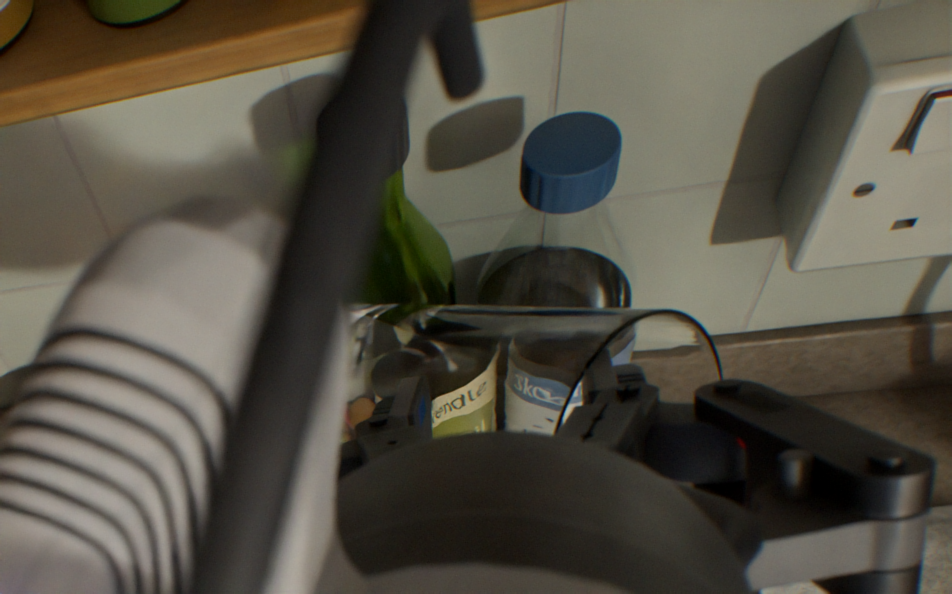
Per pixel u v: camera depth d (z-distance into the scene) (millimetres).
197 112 363
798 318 427
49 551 88
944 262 387
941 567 402
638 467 120
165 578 86
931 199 318
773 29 307
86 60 277
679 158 357
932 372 440
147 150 383
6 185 409
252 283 72
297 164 380
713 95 331
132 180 398
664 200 375
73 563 88
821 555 143
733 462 184
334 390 82
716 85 328
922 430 441
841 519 143
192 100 359
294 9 256
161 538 84
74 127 377
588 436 168
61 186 406
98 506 84
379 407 247
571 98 339
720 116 338
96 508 85
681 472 191
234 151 378
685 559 101
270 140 371
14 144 388
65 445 81
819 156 325
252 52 261
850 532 141
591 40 318
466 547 97
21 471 85
